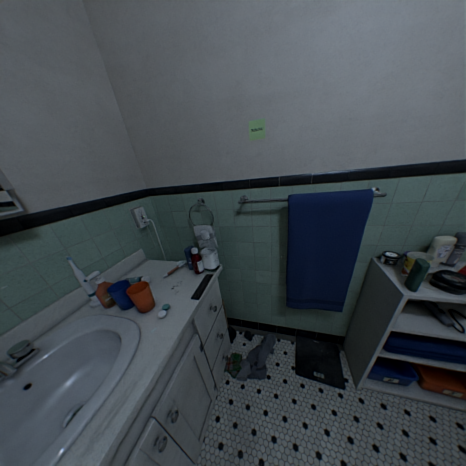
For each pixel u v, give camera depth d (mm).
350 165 727
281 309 1252
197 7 623
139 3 661
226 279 1257
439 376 970
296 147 748
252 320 1406
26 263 575
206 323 802
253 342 1348
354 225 743
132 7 672
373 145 675
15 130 544
